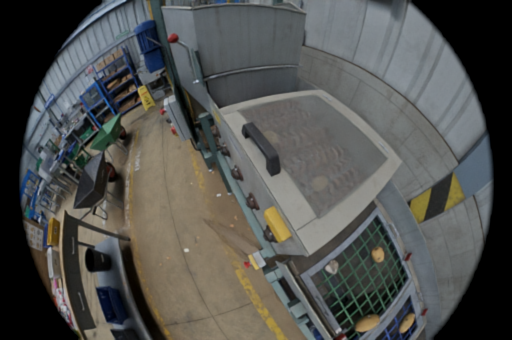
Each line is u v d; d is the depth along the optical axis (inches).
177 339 23.84
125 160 66.16
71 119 54.19
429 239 15.09
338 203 9.67
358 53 18.93
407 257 12.56
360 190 10.19
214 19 9.34
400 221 15.18
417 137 15.47
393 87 16.64
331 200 16.49
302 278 14.28
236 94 21.70
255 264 22.07
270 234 15.56
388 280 14.74
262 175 10.88
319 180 17.03
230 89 20.34
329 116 21.83
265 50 16.43
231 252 44.52
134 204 51.91
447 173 9.83
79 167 60.37
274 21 11.92
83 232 38.96
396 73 13.83
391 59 12.74
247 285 38.71
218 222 49.87
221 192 56.00
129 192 55.02
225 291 37.35
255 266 21.88
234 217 50.83
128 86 90.80
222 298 35.92
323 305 11.13
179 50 14.18
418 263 10.68
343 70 24.71
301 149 20.70
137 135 78.29
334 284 22.25
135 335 15.18
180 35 11.28
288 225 9.04
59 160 29.98
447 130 8.18
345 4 9.83
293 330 28.96
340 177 19.00
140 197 53.91
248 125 11.32
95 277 28.16
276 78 21.97
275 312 33.41
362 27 12.53
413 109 13.78
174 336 24.41
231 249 45.05
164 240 45.11
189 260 42.19
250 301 35.72
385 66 15.61
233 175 19.81
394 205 16.08
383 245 17.70
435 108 9.13
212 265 41.91
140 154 68.08
